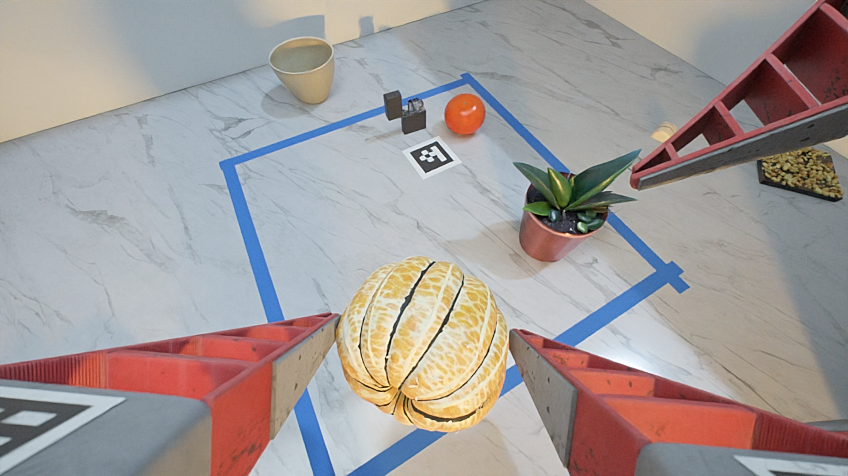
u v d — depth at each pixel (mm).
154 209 449
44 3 435
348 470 296
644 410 60
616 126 519
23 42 452
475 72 596
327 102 560
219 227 432
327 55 542
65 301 383
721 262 395
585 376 74
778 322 358
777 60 87
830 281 381
